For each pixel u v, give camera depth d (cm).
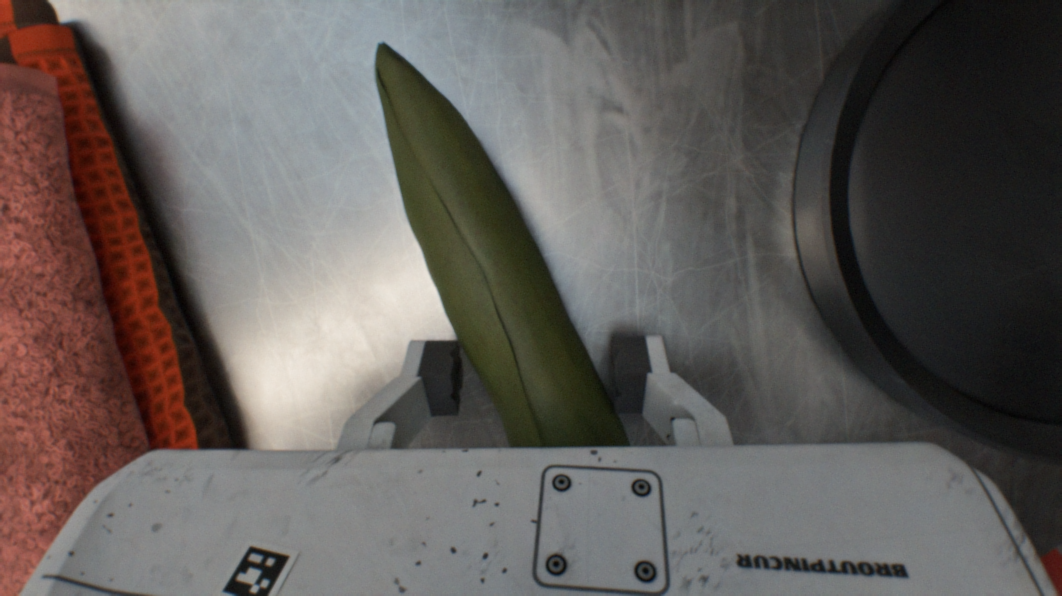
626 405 16.8
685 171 19.4
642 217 19.6
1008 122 17.1
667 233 19.6
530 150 19.8
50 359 16.7
